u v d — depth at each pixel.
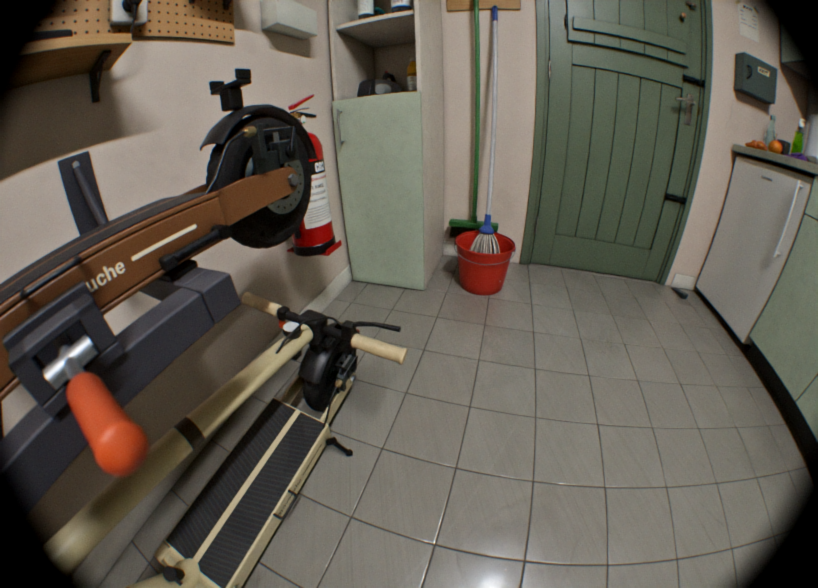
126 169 0.386
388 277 1.371
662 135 0.962
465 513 0.516
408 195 1.130
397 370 0.926
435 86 1.079
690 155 0.932
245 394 0.388
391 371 0.923
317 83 0.923
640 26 0.719
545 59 0.996
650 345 0.911
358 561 0.423
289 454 0.521
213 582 0.258
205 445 0.633
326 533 0.475
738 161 0.769
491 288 1.273
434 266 1.499
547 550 0.410
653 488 0.460
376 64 1.235
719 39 0.554
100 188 0.339
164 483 0.476
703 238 1.081
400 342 1.047
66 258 0.136
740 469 0.383
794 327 0.451
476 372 0.904
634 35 0.749
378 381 0.886
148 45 0.325
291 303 1.029
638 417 0.656
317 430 0.584
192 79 0.467
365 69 1.164
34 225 0.218
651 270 1.300
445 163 1.425
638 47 0.781
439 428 0.728
